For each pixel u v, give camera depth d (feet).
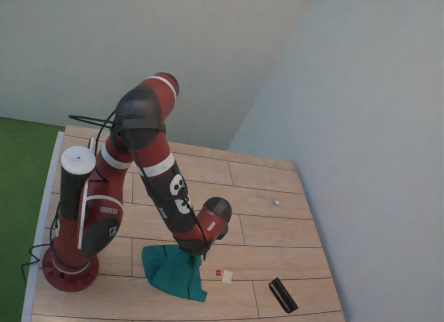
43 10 6.277
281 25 7.428
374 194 4.808
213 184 5.546
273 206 5.698
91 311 3.519
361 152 5.197
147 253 4.281
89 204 3.107
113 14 6.654
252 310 4.257
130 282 3.941
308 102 6.764
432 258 3.700
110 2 6.445
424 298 3.681
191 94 8.577
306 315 4.466
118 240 4.265
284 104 7.630
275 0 6.941
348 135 5.538
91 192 3.195
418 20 4.331
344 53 5.860
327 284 4.966
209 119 9.306
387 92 4.811
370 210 4.831
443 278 3.503
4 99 7.694
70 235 3.012
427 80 4.133
